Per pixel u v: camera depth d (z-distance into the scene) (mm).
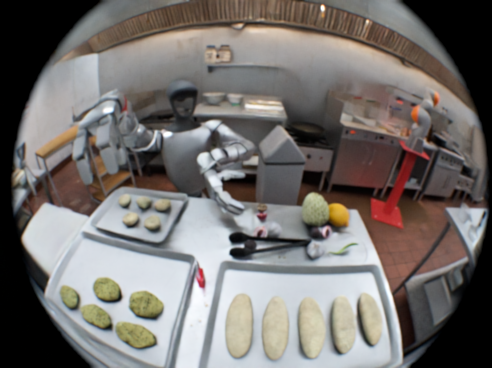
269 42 2089
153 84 2466
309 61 2180
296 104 2531
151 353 276
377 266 463
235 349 301
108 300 358
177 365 267
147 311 349
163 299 398
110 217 611
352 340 298
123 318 330
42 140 1998
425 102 1326
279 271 483
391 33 1500
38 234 566
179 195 715
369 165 2079
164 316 362
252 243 525
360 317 356
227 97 2366
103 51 2065
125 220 569
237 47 2155
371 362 248
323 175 2302
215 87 2481
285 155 1618
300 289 445
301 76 2308
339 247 561
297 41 2043
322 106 2504
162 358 272
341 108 1922
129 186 2214
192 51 2197
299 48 2095
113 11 942
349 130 1884
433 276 994
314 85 2355
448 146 1849
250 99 2525
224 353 307
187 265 491
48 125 2088
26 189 674
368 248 551
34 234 552
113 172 260
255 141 2891
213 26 1990
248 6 1665
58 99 2173
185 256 496
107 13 934
